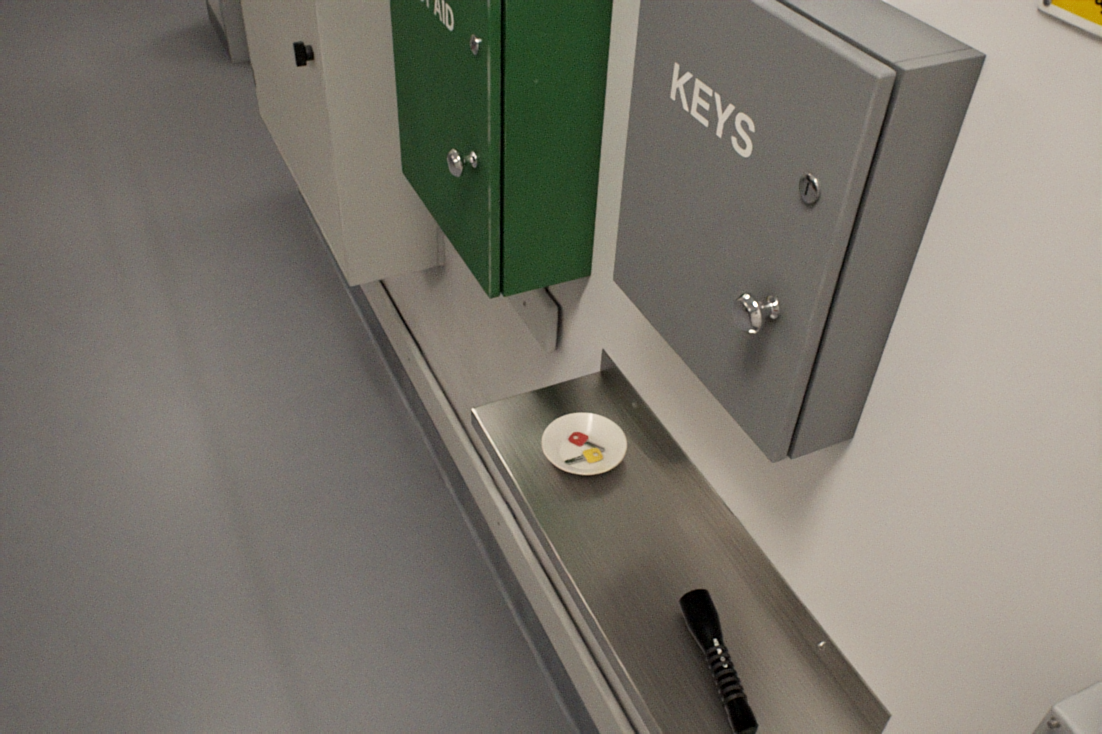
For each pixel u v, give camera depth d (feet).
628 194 3.102
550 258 4.087
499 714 6.330
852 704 3.178
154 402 8.454
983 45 2.065
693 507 3.806
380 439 8.216
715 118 2.541
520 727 6.266
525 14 3.339
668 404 3.886
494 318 5.698
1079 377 2.058
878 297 2.441
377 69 5.323
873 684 3.065
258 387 8.655
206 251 10.250
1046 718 2.181
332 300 9.681
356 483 7.824
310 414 8.416
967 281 2.276
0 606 6.809
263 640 6.683
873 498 2.818
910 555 2.730
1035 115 1.992
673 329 3.058
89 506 7.532
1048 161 1.992
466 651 6.680
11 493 7.601
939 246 2.328
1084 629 2.222
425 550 7.333
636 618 3.400
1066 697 2.327
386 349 8.879
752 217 2.502
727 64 2.430
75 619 6.752
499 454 3.987
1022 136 2.034
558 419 4.045
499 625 6.851
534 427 4.116
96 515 7.466
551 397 4.265
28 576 7.011
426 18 3.891
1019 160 2.056
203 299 9.610
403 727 6.235
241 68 13.767
